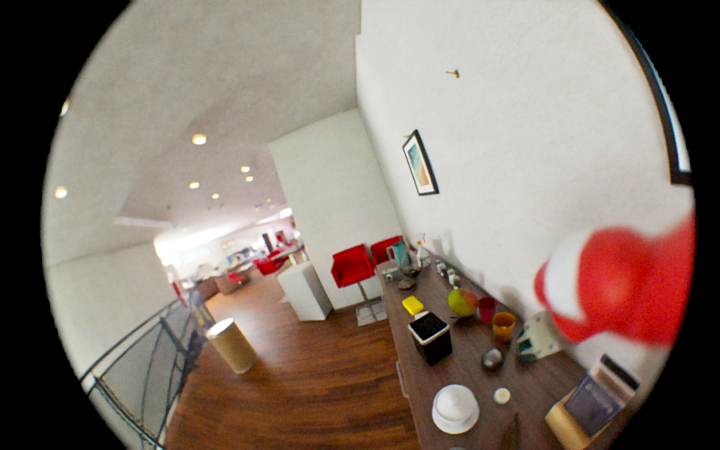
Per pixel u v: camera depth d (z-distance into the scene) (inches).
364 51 34.77
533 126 9.32
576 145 6.46
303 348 70.25
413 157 36.90
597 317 1.99
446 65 14.77
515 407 7.80
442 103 19.50
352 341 67.66
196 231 172.45
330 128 79.49
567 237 3.93
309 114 70.02
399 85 28.19
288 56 30.51
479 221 22.41
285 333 86.19
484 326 18.75
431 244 48.88
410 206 57.39
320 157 81.59
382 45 25.09
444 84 17.05
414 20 13.91
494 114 12.65
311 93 55.69
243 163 86.30
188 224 131.87
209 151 57.75
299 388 47.14
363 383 45.14
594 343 6.02
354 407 36.86
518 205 14.28
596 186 5.89
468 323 20.60
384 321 74.75
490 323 18.69
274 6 15.67
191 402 34.74
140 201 49.93
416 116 28.22
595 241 2.47
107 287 41.35
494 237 19.94
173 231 122.70
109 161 17.20
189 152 49.48
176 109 25.25
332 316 92.40
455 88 15.73
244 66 27.06
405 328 24.88
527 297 15.49
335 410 36.73
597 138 4.73
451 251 36.03
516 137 11.49
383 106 42.53
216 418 30.39
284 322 99.04
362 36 30.50
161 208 71.71
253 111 50.69
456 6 8.04
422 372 16.25
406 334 23.52
